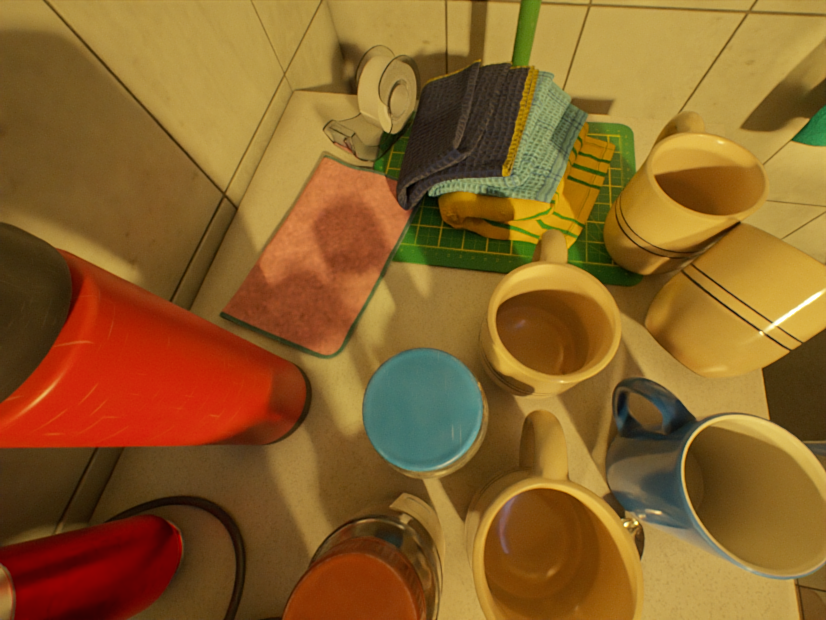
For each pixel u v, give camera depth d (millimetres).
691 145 256
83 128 226
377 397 170
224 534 259
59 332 104
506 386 243
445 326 310
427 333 309
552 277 230
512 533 243
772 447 189
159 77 270
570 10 445
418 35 506
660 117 553
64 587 173
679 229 239
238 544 248
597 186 349
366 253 337
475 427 162
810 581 924
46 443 122
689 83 499
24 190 202
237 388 190
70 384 110
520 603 208
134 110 255
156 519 247
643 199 247
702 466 248
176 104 287
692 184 285
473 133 303
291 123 417
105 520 267
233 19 331
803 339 209
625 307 308
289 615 131
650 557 240
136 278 277
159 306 149
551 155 323
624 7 434
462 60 527
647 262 279
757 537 189
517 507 249
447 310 316
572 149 352
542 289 252
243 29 345
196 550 256
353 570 136
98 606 188
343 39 531
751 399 274
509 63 352
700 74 486
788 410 867
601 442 268
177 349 149
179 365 149
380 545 147
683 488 170
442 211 329
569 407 279
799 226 712
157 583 226
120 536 214
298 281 331
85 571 185
